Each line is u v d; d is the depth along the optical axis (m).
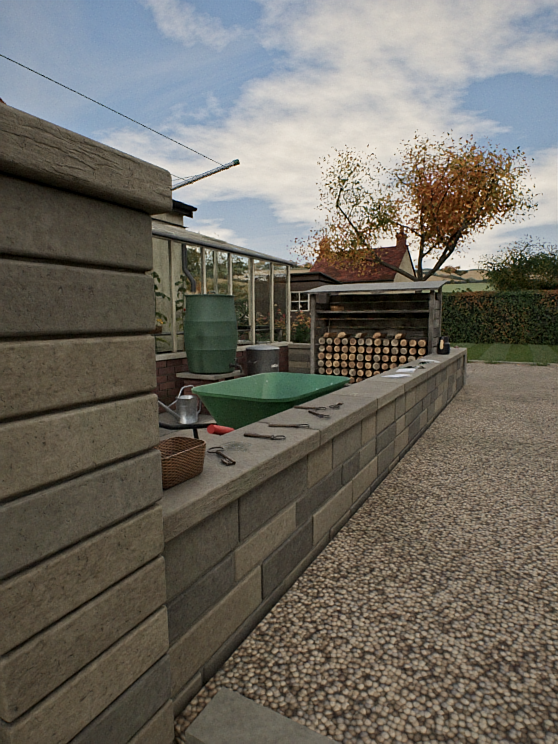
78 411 0.613
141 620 0.741
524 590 1.307
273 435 1.326
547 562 1.457
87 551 0.636
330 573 1.408
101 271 0.632
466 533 1.664
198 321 4.047
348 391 2.195
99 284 0.629
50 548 0.584
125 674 0.714
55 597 0.594
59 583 0.598
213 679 0.988
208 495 0.924
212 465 1.088
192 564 0.930
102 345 0.640
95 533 0.662
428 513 1.840
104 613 0.669
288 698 0.937
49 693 0.603
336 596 1.290
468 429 3.236
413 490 2.090
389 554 1.520
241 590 1.114
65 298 0.583
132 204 0.661
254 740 0.828
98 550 0.654
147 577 0.747
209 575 0.993
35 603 0.568
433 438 2.998
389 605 1.246
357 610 1.226
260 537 1.191
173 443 1.069
